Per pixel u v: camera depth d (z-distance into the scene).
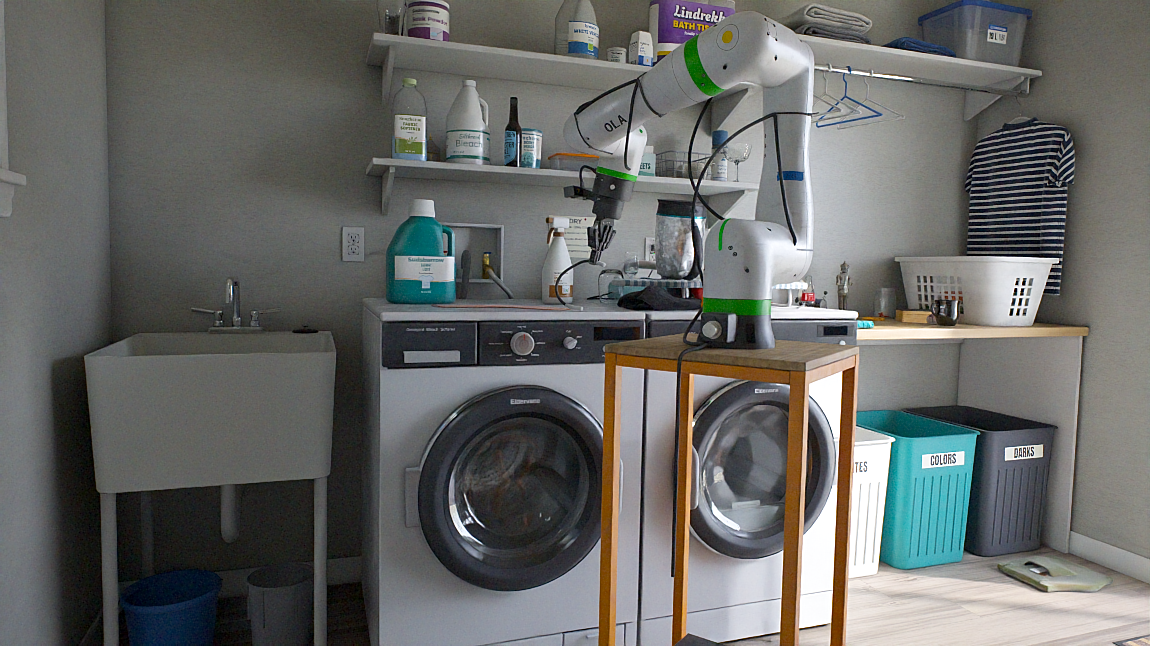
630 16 2.733
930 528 2.737
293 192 2.382
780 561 2.174
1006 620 2.341
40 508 1.649
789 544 1.262
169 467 1.788
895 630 2.261
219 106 2.293
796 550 1.255
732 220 1.433
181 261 2.287
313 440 1.895
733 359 1.304
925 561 2.746
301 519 2.461
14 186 1.512
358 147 2.441
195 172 2.283
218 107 2.292
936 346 3.344
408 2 2.304
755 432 2.599
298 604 1.964
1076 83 2.905
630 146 1.783
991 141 3.176
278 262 2.382
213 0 2.267
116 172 2.212
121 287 2.237
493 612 1.882
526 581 1.857
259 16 2.313
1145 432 2.668
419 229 2.082
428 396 1.787
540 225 2.672
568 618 1.954
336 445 2.483
